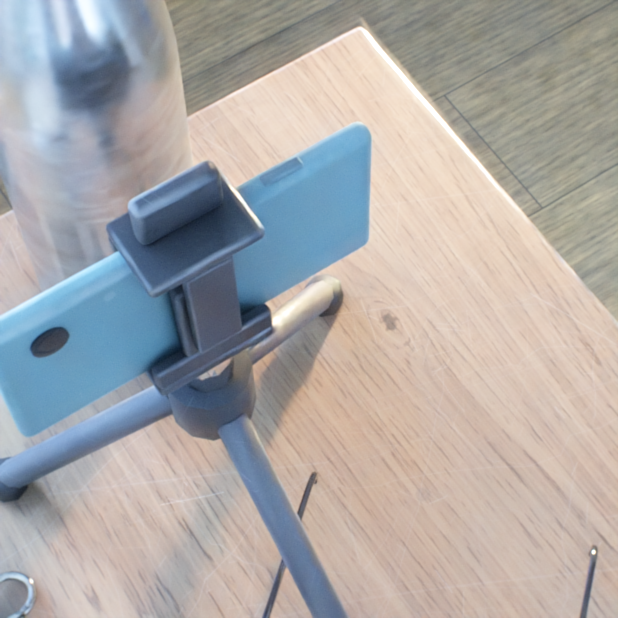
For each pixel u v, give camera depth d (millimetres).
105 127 518
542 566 623
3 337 451
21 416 494
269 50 1727
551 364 672
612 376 668
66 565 629
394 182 725
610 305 1542
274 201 481
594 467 645
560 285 693
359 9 1755
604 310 686
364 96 752
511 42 1724
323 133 741
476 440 653
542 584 619
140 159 546
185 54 1727
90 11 483
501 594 617
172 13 1759
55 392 494
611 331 680
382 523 635
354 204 516
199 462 651
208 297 473
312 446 654
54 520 639
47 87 498
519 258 701
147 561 629
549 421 657
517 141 1652
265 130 743
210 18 1754
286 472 648
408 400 664
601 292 1550
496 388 666
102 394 515
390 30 1738
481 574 622
